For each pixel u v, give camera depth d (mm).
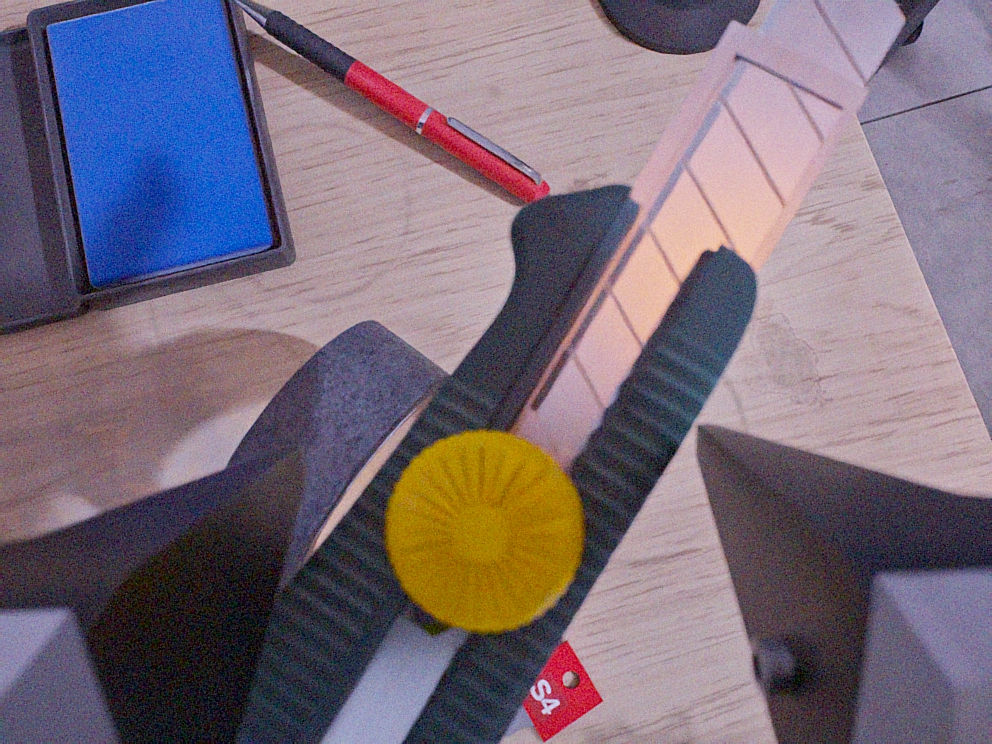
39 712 57
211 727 85
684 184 118
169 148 267
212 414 265
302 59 288
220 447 263
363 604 109
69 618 61
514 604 98
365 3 292
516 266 111
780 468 91
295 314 271
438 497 100
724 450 103
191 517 86
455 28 291
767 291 273
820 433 264
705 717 249
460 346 269
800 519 74
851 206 279
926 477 262
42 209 275
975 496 76
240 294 273
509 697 106
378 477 111
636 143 283
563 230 109
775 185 117
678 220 118
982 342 1213
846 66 116
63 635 60
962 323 1218
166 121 269
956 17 1310
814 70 116
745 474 93
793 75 117
